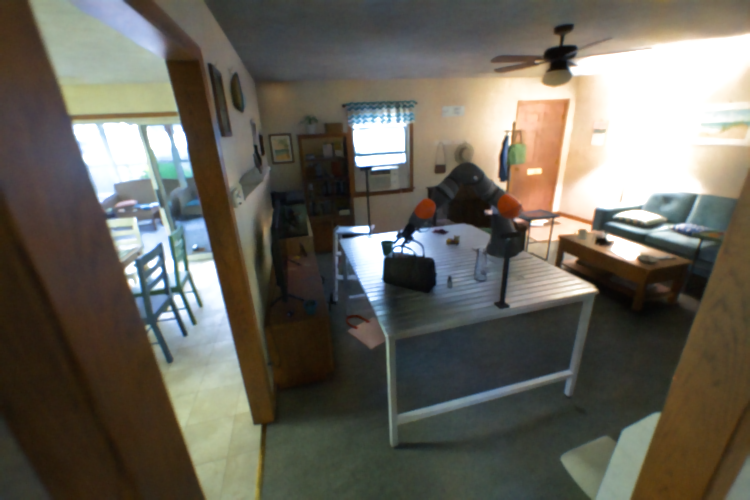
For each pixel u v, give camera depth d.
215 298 3.704
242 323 1.806
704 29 2.764
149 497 0.372
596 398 2.131
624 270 3.117
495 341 2.735
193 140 1.451
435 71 4.212
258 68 3.438
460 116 5.129
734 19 2.505
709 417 0.714
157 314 2.625
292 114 4.513
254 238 2.334
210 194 1.543
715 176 3.847
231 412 2.167
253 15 1.901
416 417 1.824
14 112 0.257
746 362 0.640
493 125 5.320
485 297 1.841
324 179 4.572
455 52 3.157
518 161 5.000
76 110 3.905
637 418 1.976
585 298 1.857
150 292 2.962
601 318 2.973
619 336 2.718
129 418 0.354
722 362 0.678
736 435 0.676
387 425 2.014
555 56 2.460
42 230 0.269
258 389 1.977
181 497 0.449
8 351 0.263
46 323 0.268
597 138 5.240
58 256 0.283
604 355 2.510
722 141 3.738
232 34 2.238
